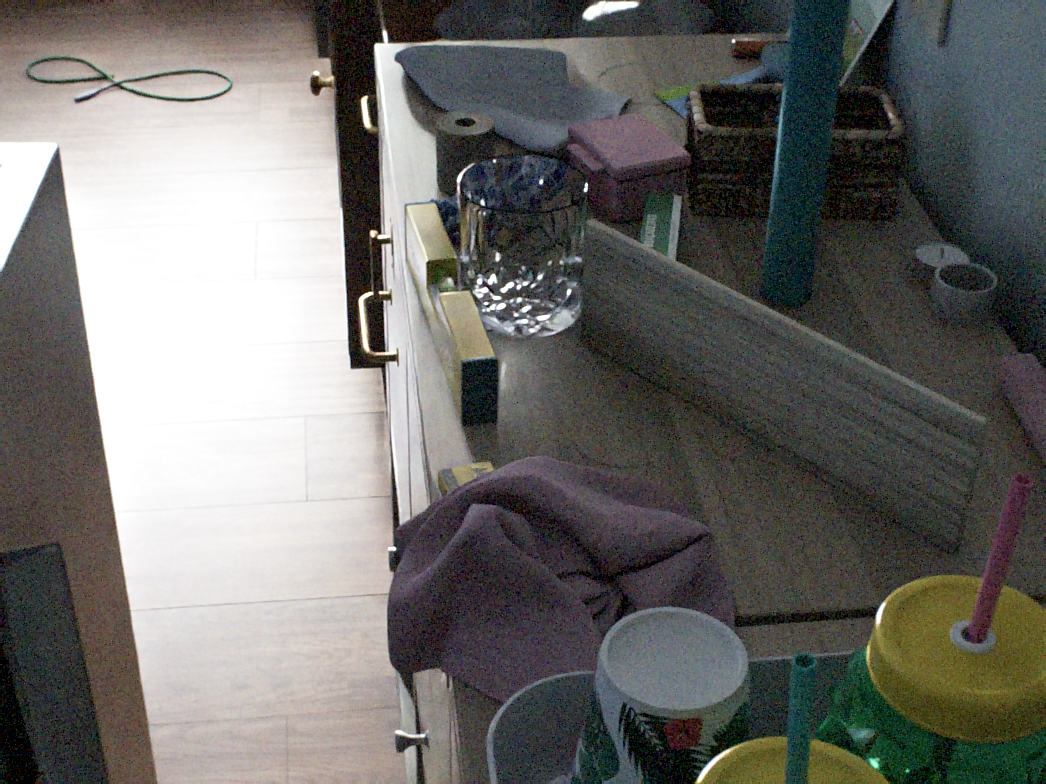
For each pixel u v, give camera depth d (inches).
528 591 31.83
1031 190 43.11
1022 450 38.27
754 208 47.76
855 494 36.55
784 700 29.98
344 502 84.59
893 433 35.01
